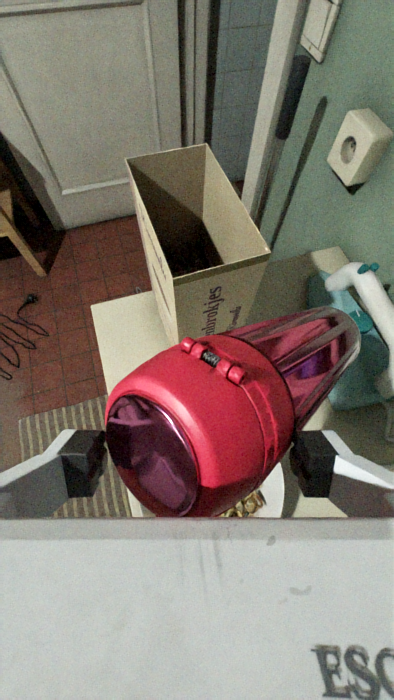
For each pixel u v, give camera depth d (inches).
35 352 55.12
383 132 17.04
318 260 23.07
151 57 45.88
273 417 3.53
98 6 39.48
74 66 43.98
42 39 40.44
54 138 51.27
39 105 46.59
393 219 18.59
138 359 18.99
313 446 3.66
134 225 69.70
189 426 2.94
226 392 3.24
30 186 62.42
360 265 16.09
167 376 3.24
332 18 18.46
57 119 49.01
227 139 66.75
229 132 65.46
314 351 5.49
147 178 12.64
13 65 41.73
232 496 3.20
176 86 50.58
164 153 11.93
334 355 6.38
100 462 4.01
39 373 53.41
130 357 19.02
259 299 21.31
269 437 3.44
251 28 50.54
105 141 54.51
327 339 6.44
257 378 3.63
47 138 50.91
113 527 2.12
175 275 16.27
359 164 18.27
